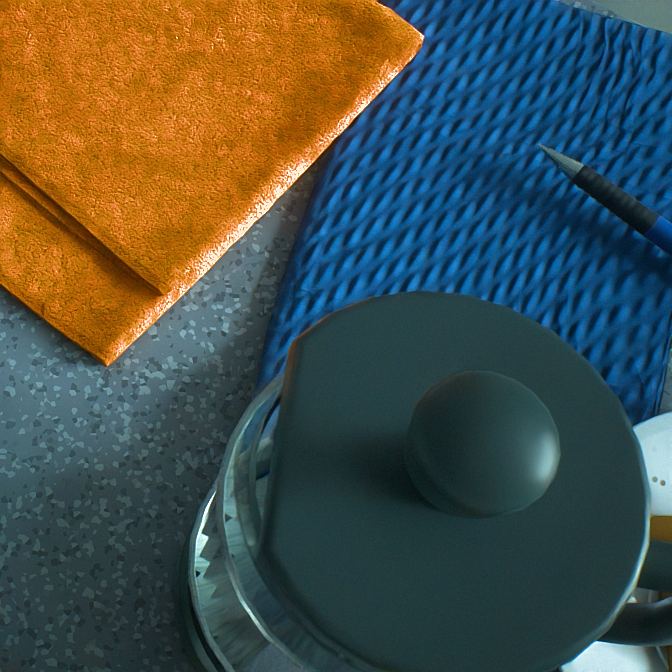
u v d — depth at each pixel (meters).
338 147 0.521
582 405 0.302
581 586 0.285
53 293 0.493
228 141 0.515
